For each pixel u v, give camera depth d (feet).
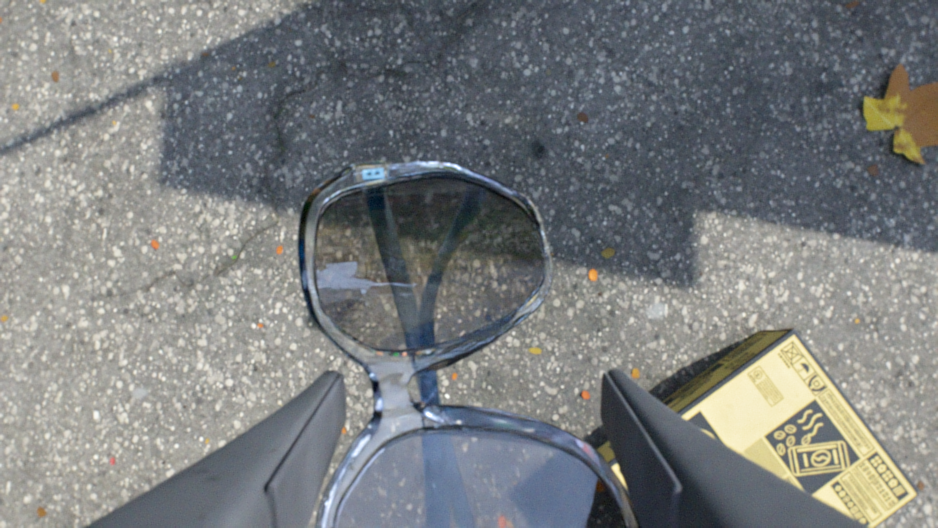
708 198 3.466
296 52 3.641
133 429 3.376
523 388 3.354
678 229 3.447
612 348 3.370
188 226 3.519
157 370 3.415
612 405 0.431
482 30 3.631
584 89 3.568
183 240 3.509
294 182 3.537
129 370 3.419
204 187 3.547
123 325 3.453
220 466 0.314
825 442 2.932
